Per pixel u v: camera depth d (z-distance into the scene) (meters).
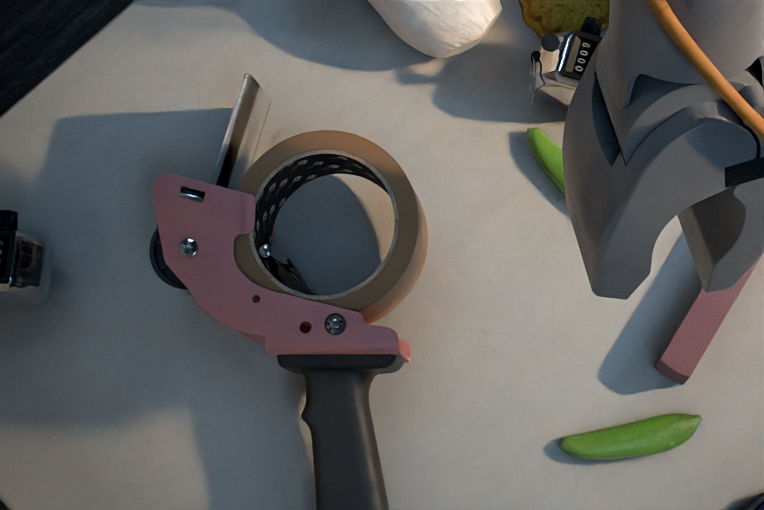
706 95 0.636
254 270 0.808
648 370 0.859
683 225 0.748
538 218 0.883
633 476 0.841
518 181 0.890
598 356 0.861
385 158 0.819
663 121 0.642
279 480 0.833
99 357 0.849
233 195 0.813
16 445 0.832
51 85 0.895
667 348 0.838
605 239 0.669
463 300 0.867
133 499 0.826
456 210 0.883
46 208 0.873
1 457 0.830
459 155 0.893
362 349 0.793
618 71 0.642
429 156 0.892
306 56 0.907
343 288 0.866
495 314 0.865
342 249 0.873
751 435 0.851
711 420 0.852
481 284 0.870
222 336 0.855
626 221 0.660
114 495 0.827
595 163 0.682
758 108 0.629
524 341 0.861
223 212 0.811
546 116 0.902
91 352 0.849
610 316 0.868
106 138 0.887
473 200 0.885
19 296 0.821
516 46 0.915
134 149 0.886
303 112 0.897
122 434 0.837
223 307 0.800
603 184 0.672
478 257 0.875
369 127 0.896
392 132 0.895
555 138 0.899
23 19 1.885
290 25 0.913
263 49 0.908
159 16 0.911
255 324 0.797
